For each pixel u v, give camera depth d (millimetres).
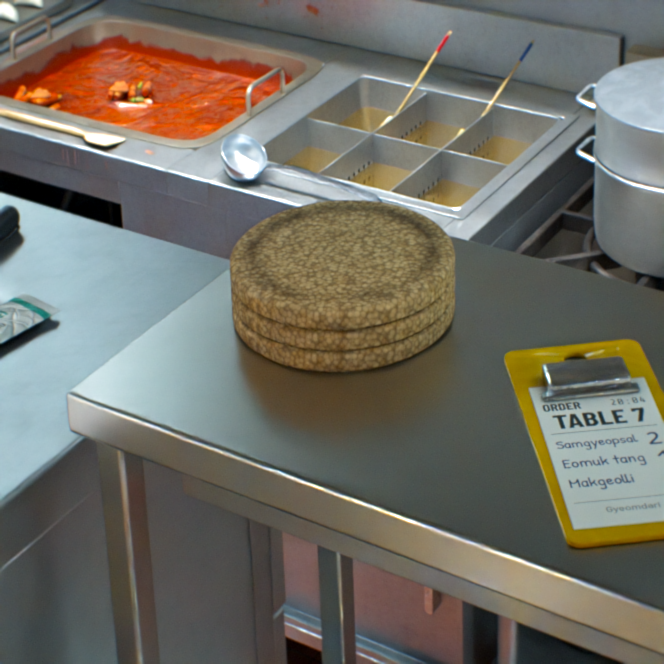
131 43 3578
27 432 1164
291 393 1063
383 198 2815
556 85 3168
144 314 1294
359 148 3024
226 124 3246
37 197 3601
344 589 1374
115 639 1154
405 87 3219
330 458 1001
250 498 1014
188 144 3032
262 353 1098
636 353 1076
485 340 1105
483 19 3208
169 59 3534
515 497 960
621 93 2676
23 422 1175
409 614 3023
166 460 1044
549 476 969
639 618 883
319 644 3135
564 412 1022
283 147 3074
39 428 1168
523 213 2845
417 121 3187
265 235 1155
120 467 1093
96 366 1233
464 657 2955
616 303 1138
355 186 2857
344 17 3384
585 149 3018
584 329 1111
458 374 1072
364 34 3370
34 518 1127
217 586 1343
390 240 1140
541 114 3074
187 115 3290
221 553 1340
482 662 3025
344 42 3404
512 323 1122
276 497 1001
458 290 1163
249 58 3418
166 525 1269
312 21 3430
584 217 2856
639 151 2605
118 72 3493
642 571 900
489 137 3131
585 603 899
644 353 1083
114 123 3274
